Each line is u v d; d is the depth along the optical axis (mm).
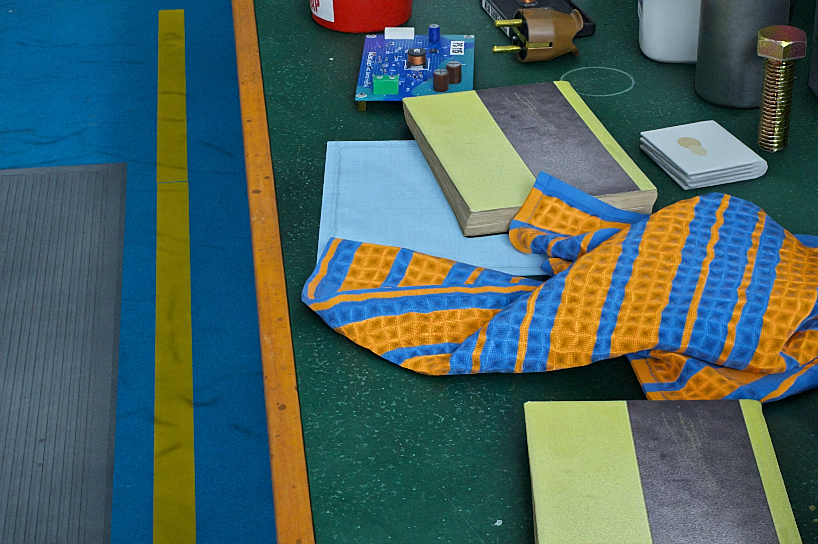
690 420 838
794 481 827
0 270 2627
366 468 840
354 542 792
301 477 835
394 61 1234
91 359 2414
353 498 820
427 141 1103
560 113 1135
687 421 837
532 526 800
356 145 1141
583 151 1088
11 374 2382
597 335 886
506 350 893
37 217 2772
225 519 2111
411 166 1114
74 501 2140
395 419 875
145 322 2502
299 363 920
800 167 1108
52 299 2554
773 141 1122
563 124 1122
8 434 2263
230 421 2288
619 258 918
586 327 889
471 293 943
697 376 878
